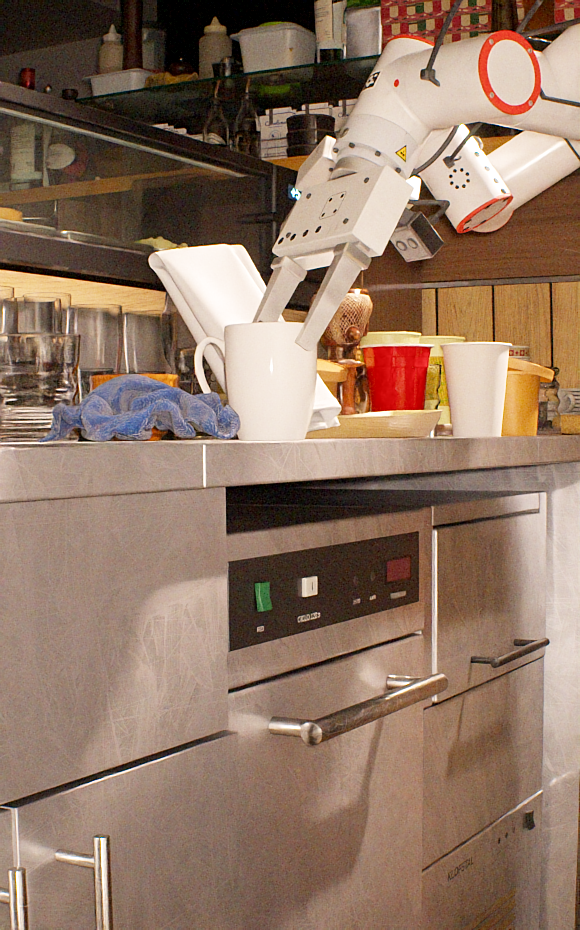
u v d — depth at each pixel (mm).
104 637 1063
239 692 1306
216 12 6366
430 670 1723
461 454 1589
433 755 1735
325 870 1454
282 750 1373
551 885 2119
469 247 2965
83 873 1037
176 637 1148
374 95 1384
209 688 1191
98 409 1223
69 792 1024
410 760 1637
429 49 1359
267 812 1348
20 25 6421
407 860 1634
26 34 6578
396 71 1377
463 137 1698
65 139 1977
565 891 2109
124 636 1085
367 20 3232
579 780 2097
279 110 3058
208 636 1189
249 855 1319
